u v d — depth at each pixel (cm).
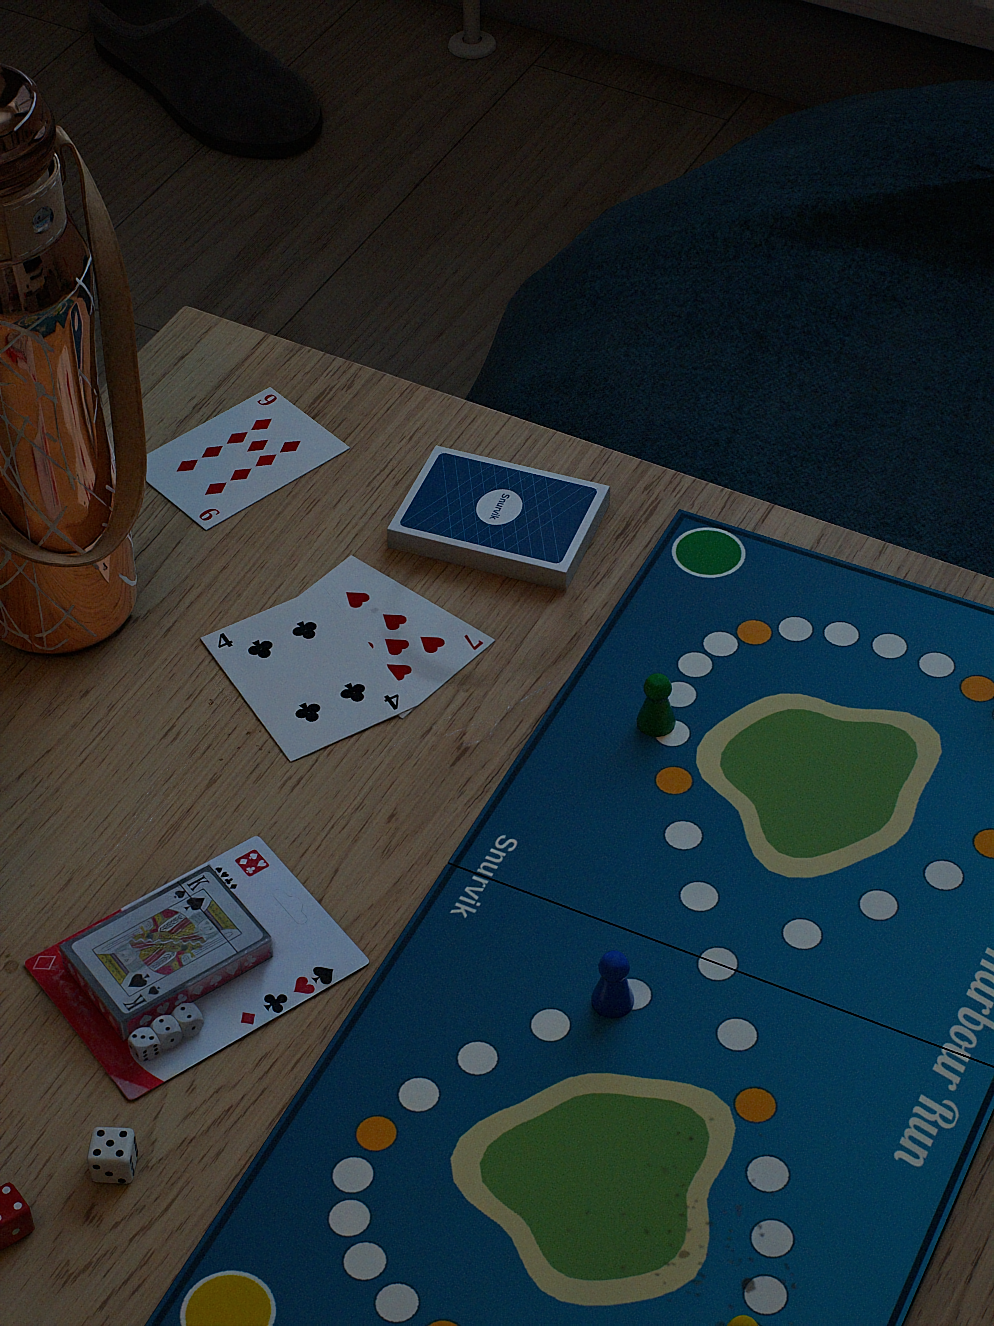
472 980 101.9
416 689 113.4
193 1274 92.7
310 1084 98.5
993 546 158.3
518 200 215.3
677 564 118.7
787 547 119.4
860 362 167.7
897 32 215.5
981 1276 92.7
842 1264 92.8
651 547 119.9
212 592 118.0
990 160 168.7
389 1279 92.5
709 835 107.1
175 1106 98.2
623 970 99.1
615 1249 93.3
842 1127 96.9
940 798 108.5
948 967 102.2
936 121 171.3
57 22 235.3
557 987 101.6
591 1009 100.9
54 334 102.8
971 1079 98.4
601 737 111.1
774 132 178.7
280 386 128.4
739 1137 96.7
